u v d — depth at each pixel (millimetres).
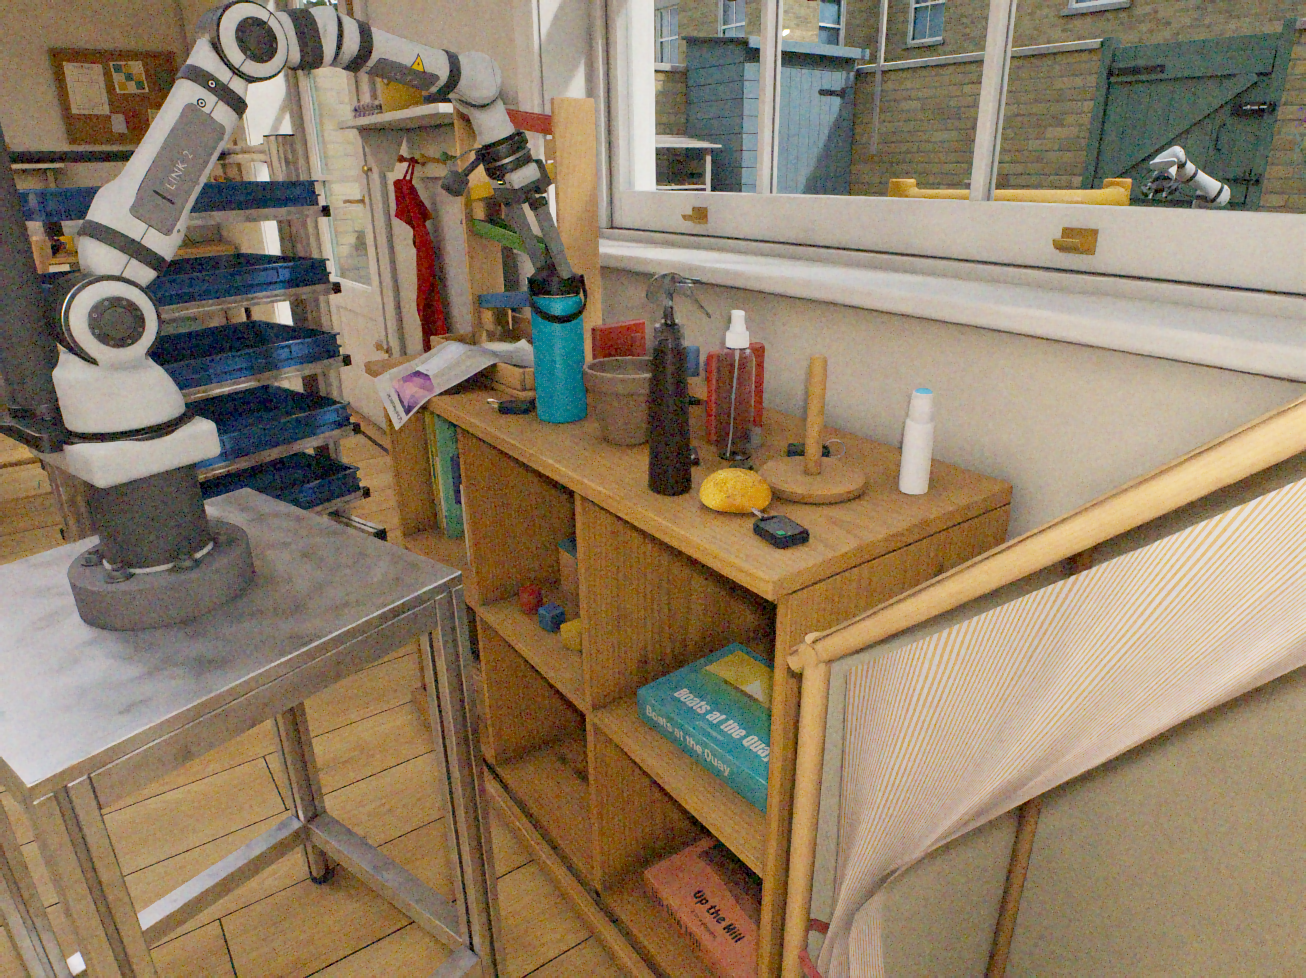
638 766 1245
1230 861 829
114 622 788
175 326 4463
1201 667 424
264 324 2270
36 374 793
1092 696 476
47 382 801
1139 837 909
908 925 924
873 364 1100
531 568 1473
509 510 1410
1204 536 405
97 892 653
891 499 897
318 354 2064
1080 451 895
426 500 1715
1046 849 1016
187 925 1286
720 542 800
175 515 811
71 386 737
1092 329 796
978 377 976
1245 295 827
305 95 3606
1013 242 1037
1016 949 1090
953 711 571
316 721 1775
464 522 1536
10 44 3905
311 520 1040
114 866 653
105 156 1960
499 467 1374
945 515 869
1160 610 432
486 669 1478
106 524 791
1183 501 390
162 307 1716
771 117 1340
